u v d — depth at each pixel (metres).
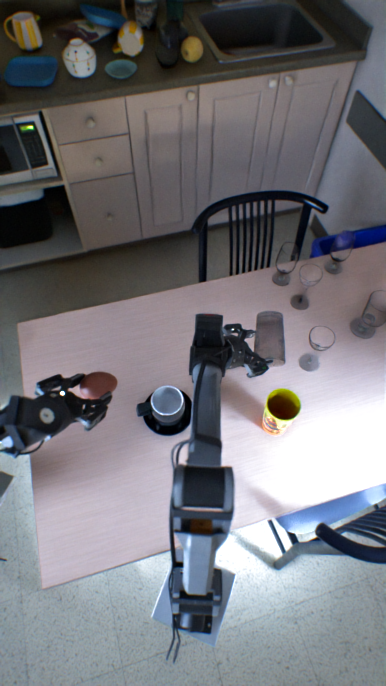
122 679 1.382
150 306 1.261
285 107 1.812
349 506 1.236
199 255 1.503
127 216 2.057
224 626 1.459
